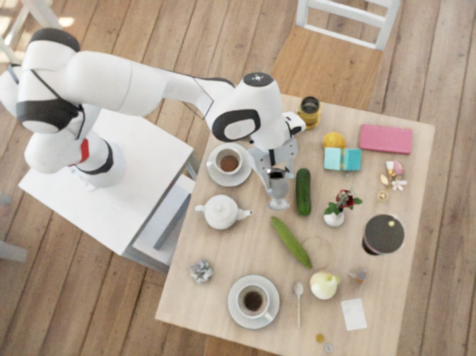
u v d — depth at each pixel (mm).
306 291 1533
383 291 1514
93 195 1667
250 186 1642
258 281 1538
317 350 1482
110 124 1736
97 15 2773
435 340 2156
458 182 2341
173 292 1565
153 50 2679
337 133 1642
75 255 2396
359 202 1433
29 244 2431
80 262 2384
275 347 1494
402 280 1518
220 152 1629
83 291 2343
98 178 1608
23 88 1014
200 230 1614
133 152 1699
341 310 1508
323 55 2082
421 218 2308
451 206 2313
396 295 1507
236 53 2633
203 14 2717
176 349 2235
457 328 2162
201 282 1559
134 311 2306
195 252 1595
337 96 2025
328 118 1687
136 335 2266
